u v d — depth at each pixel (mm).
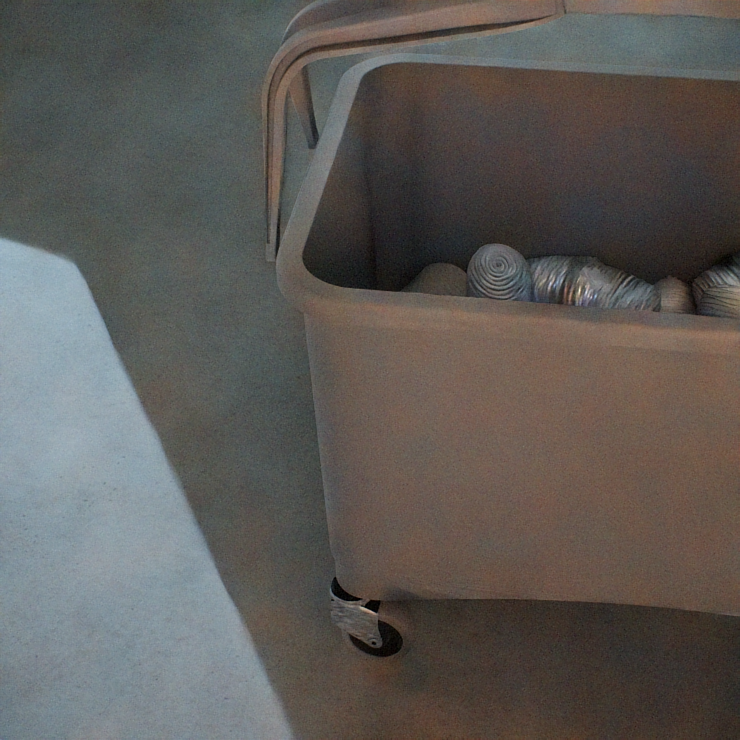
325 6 849
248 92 1662
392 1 841
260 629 1020
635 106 995
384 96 1010
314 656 1001
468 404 824
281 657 1000
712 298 970
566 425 823
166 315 1319
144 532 1098
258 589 1051
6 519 1111
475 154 1035
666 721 954
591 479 847
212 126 1599
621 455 832
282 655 1001
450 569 915
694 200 1031
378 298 777
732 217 1035
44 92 1666
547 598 924
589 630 1017
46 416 1207
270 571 1065
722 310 965
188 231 1430
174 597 1045
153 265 1383
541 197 1048
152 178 1512
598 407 811
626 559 886
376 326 780
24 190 1495
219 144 1567
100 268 1380
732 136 998
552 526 877
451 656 999
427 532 897
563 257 1017
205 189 1493
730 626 1019
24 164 1537
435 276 1038
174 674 989
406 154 1043
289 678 985
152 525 1104
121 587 1053
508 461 848
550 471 848
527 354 794
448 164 1043
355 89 968
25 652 1006
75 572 1066
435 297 777
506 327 768
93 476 1148
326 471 890
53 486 1139
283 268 801
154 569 1067
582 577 902
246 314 1319
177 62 1724
